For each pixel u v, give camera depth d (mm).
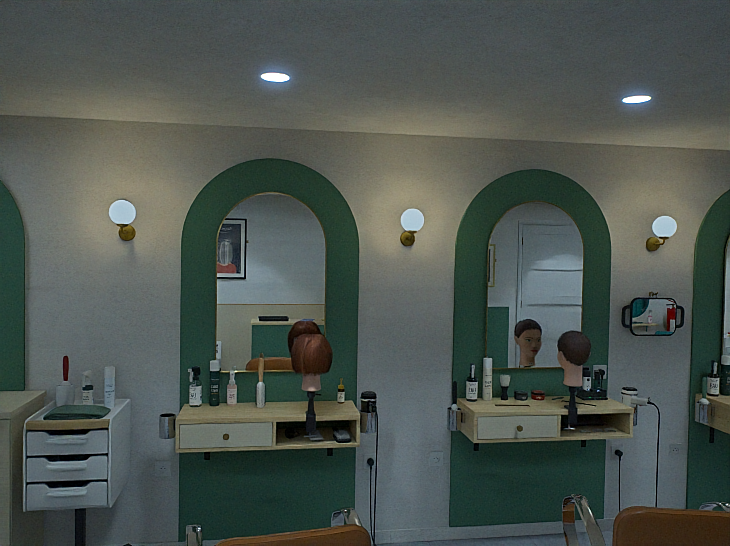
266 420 2944
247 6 1637
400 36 1841
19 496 2786
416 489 3402
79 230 3088
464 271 3385
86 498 2675
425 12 1656
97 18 1740
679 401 3635
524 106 2669
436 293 3385
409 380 3377
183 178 3158
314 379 2927
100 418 2751
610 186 3525
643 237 3567
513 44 1894
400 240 3342
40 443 2639
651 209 3569
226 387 3205
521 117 2880
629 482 3601
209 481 3206
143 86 2451
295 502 3280
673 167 3583
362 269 3317
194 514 3200
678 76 2194
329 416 2990
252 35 1854
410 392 3380
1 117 3016
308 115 2915
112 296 3122
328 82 2348
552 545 3384
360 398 3159
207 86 2435
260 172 3198
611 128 3089
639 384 3592
